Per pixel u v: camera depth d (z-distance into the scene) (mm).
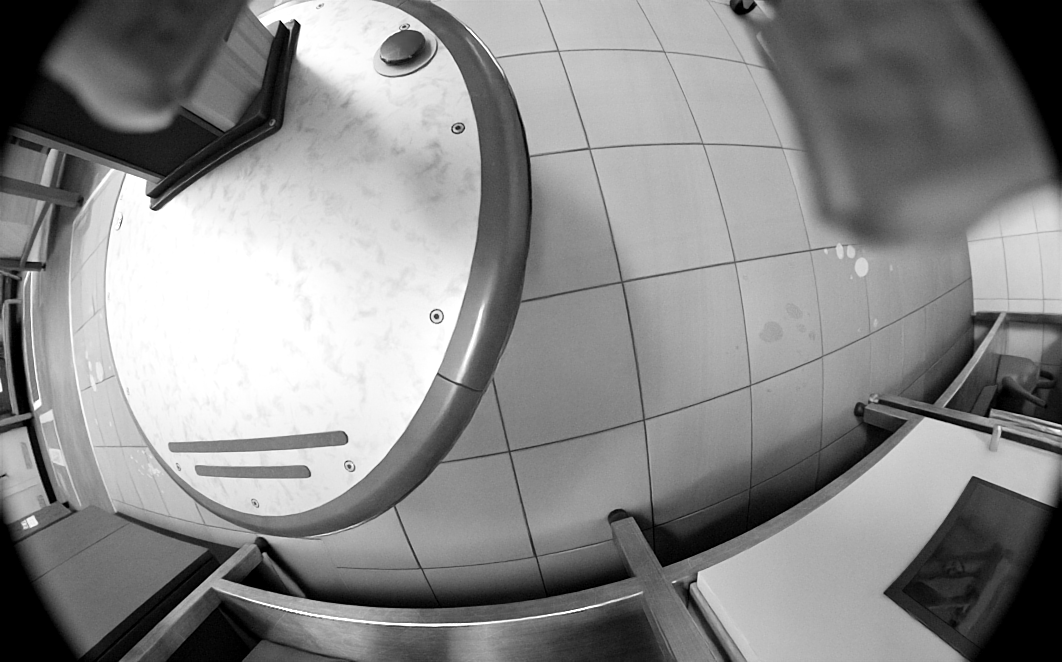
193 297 169
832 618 128
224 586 273
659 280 444
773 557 238
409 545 450
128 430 412
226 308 171
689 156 437
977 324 491
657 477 459
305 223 171
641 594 278
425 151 172
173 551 295
